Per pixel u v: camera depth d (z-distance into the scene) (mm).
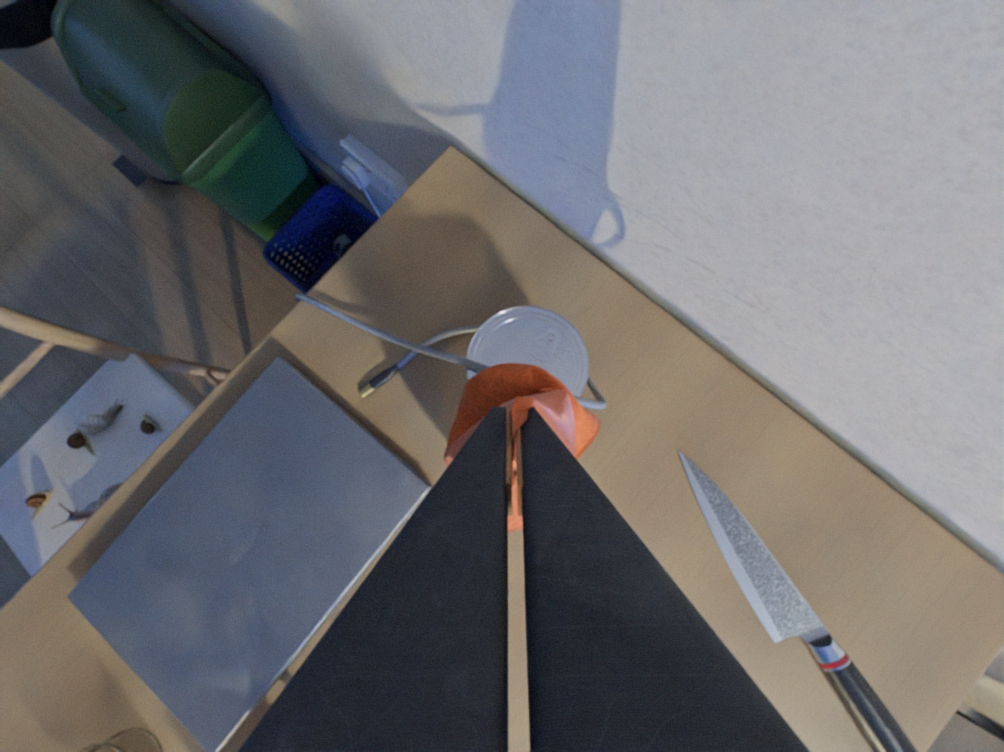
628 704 62
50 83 1046
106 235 1417
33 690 478
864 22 197
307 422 483
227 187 1030
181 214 1411
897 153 228
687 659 66
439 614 74
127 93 865
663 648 68
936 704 420
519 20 337
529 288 516
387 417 502
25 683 480
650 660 66
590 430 388
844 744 419
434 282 525
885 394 373
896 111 215
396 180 829
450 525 90
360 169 863
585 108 360
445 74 465
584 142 393
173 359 969
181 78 824
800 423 471
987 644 425
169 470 509
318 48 645
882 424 407
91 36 869
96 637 483
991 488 371
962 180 217
